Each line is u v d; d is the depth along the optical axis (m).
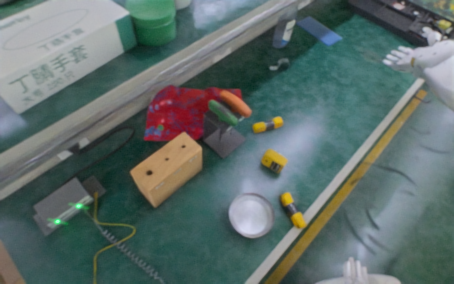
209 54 0.577
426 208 1.596
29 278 0.598
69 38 0.412
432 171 1.733
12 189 0.691
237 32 0.600
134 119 0.839
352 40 1.110
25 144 0.394
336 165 0.793
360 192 1.627
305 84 0.960
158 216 0.686
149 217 0.683
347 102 0.926
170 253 0.641
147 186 0.606
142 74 0.475
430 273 1.406
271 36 1.093
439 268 1.421
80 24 0.431
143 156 0.773
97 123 0.469
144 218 0.681
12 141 0.387
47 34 0.414
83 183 0.719
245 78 0.959
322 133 0.851
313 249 1.437
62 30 0.421
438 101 2.067
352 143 0.837
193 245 0.654
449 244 1.491
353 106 0.918
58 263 0.617
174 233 0.666
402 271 1.403
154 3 0.487
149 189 0.603
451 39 1.103
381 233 1.502
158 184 0.617
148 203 0.702
